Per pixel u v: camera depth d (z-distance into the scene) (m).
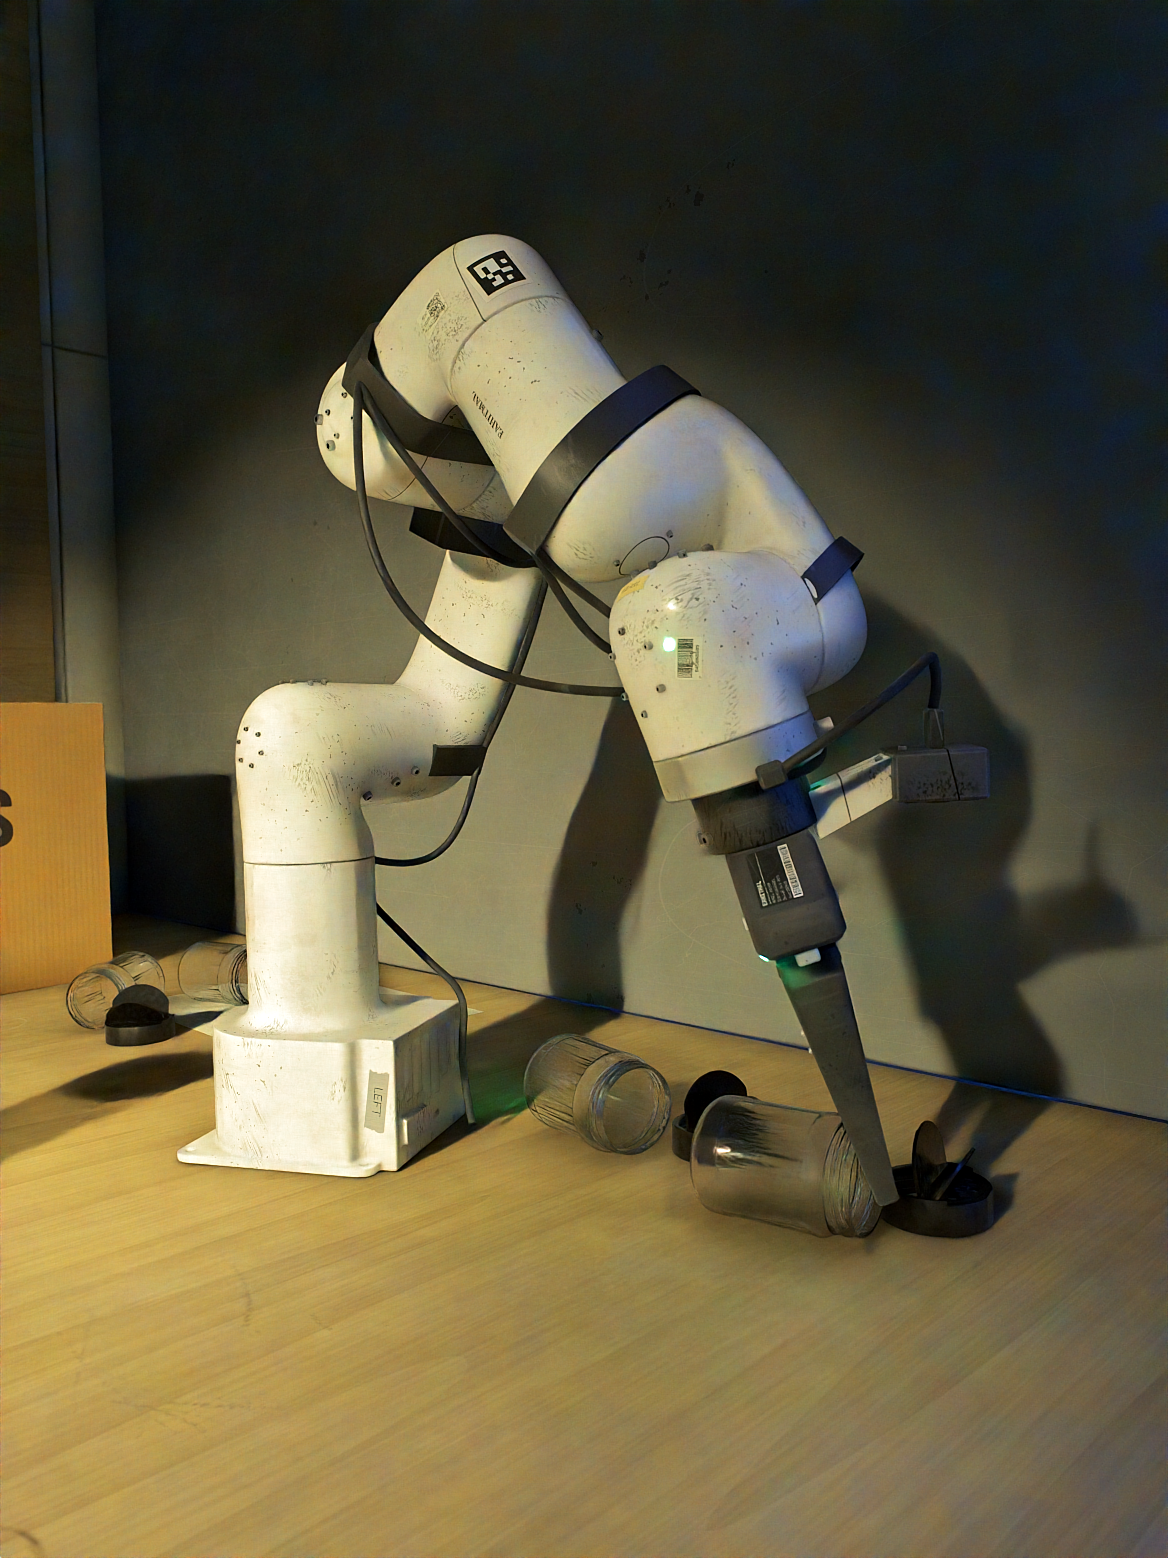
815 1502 0.366
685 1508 0.365
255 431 1.461
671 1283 0.517
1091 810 0.735
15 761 1.199
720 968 0.957
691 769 0.518
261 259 1.433
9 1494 0.381
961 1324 0.474
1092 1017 0.740
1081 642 0.735
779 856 0.508
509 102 1.098
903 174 0.810
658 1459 0.390
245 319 1.467
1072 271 0.730
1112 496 0.718
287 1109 0.667
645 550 0.556
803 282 0.872
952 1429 0.403
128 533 1.741
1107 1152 0.663
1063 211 0.732
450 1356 0.460
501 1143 0.705
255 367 1.454
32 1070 0.899
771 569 0.526
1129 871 0.720
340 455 0.637
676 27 0.950
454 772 0.772
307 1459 0.396
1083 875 0.741
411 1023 0.698
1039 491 0.751
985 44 0.764
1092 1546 0.343
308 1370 0.453
